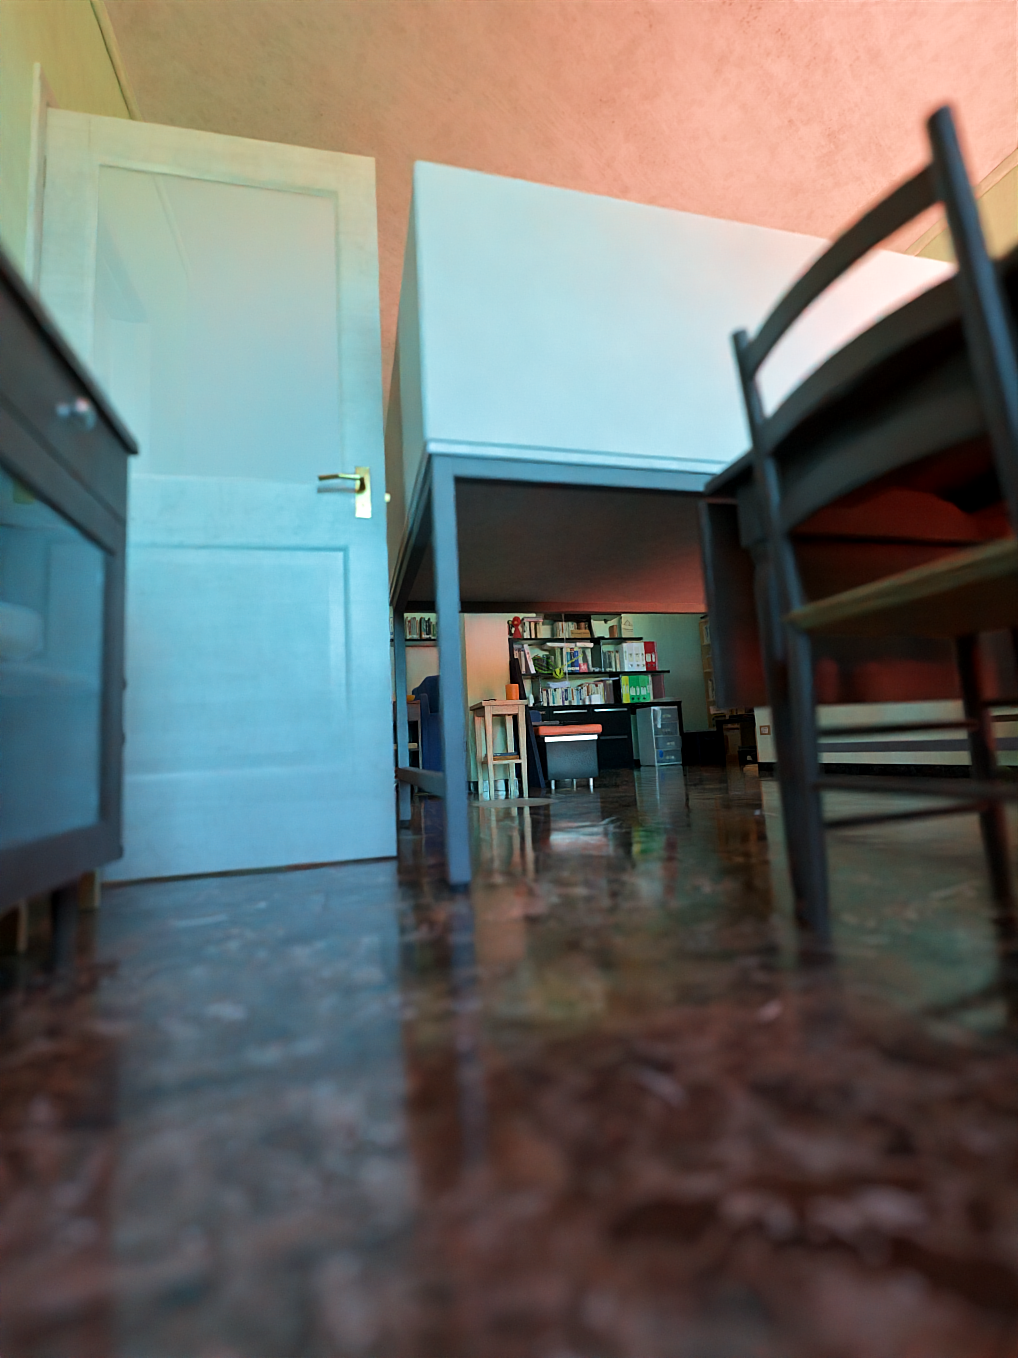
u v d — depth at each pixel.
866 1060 0.506
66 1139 0.457
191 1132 0.457
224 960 0.853
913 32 2.249
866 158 2.736
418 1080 0.513
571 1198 0.370
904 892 1.014
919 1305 0.290
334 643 1.654
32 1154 0.441
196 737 1.549
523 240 1.374
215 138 1.752
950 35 2.265
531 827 2.088
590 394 1.368
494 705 3.682
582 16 2.144
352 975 0.768
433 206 1.328
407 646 6.490
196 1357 0.283
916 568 1.270
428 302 1.296
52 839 0.747
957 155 0.596
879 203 0.671
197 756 1.544
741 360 0.917
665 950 0.797
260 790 1.562
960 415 0.620
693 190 2.849
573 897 1.100
